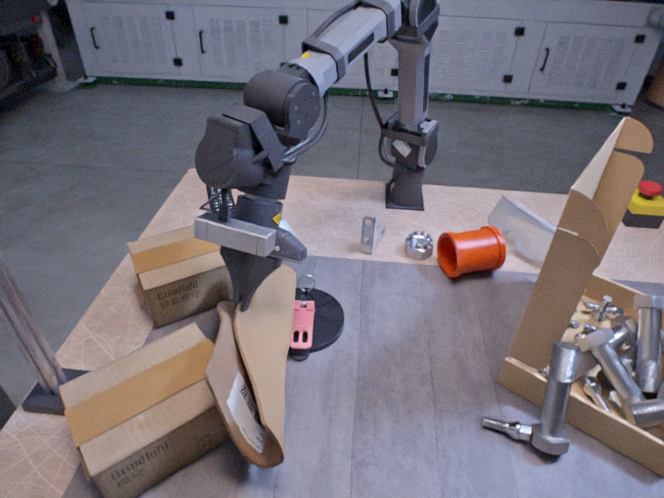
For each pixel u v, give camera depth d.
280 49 3.373
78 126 2.972
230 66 3.475
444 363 0.613
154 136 2.870
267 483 0.479
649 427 0.516
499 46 3.230
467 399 0.568
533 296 0.501
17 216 2.117
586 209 0.417
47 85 3.582
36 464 0.489
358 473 0.490
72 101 3.339
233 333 0.531
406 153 0.860
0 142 2.755
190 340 0.533
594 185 0.590
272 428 0.420
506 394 0.575
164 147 2.745
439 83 3.424
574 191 0.418
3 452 0.498
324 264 0.775
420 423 0.540
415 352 0.627
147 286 0.605
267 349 0.551
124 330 0.647
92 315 0.669
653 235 0.875
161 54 3.462
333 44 0.548
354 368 0.602
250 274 0.554
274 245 0.505
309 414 0.546
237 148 0.457
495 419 0.532
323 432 0.528
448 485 0.482
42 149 2.689
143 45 3.435
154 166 2.547
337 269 0.765
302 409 0.551
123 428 0.441
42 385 0.538
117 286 0.721
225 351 0.475
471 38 3.215
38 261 1.859
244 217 0.528
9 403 0.999
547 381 0.502
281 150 0.492
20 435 0.515
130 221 2.107
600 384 0.588
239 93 3.551
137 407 0.459
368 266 0.773
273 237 0.496
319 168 2.575
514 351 0.553
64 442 0.510
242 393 0.476
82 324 0.654
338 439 0.521
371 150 2.782
